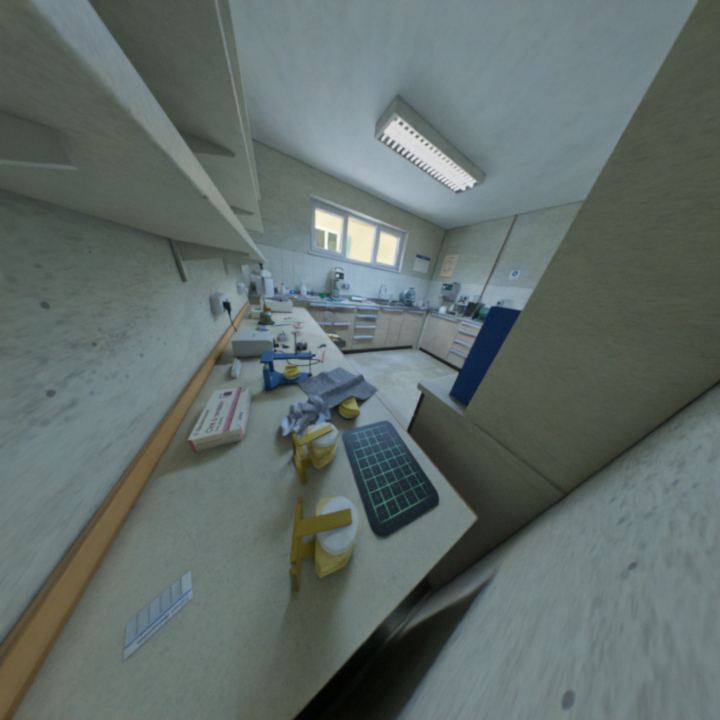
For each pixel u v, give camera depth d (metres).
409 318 3.118
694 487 0.120
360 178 2.085
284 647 0.195
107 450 0.264
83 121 0.054
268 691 0.174
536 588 0.174
